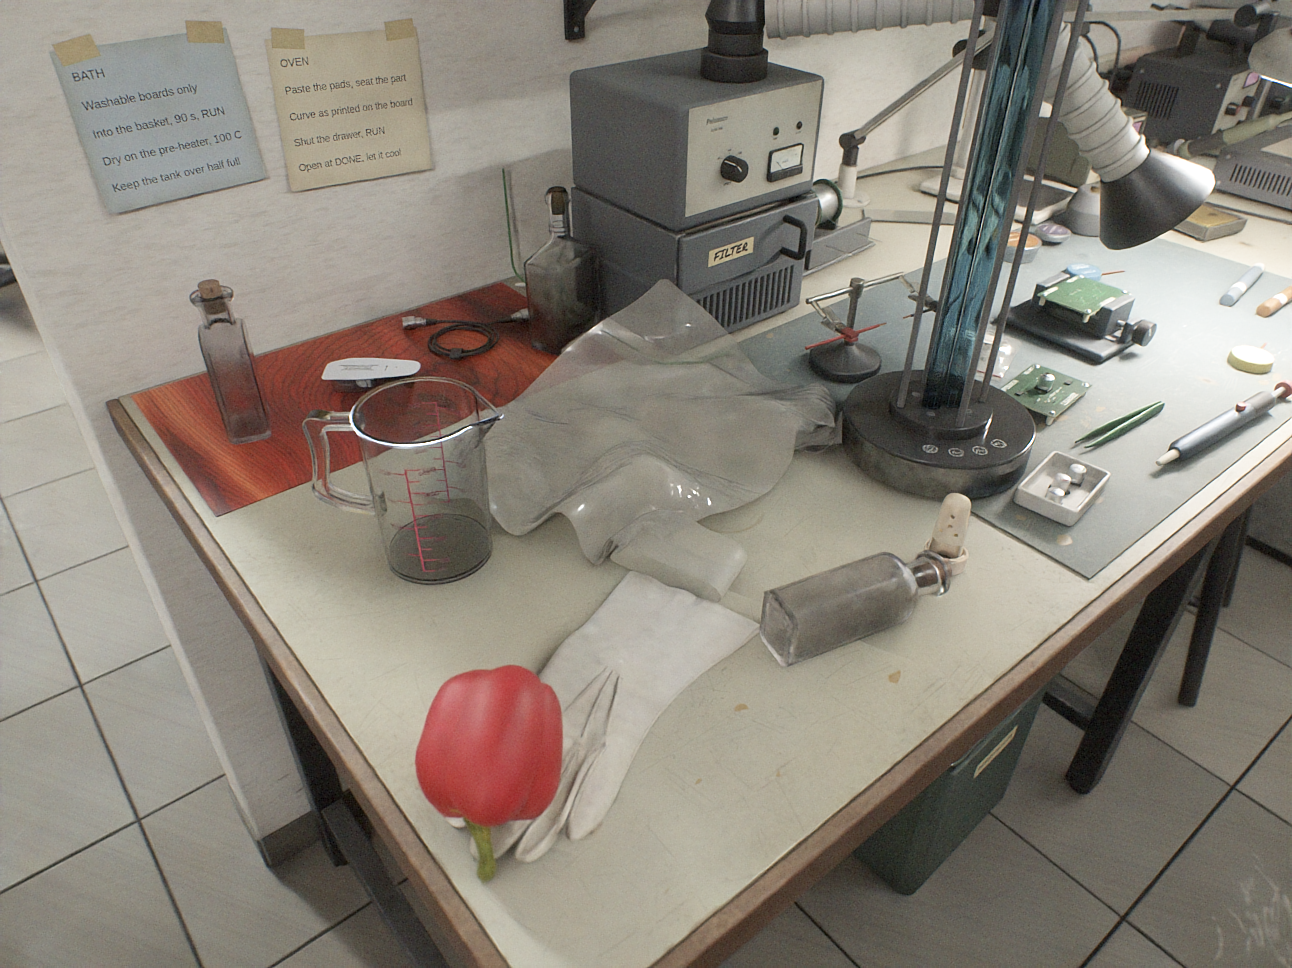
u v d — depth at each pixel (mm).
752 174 892
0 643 1686
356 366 895
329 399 885
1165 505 761
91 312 842
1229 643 1709
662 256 894
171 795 1435
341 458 807
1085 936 1268
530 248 1118
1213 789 1457
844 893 1315
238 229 890
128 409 870
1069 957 1245
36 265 797
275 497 764
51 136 761
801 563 703
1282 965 1239
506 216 1075
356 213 958
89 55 750
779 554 711
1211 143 1197
